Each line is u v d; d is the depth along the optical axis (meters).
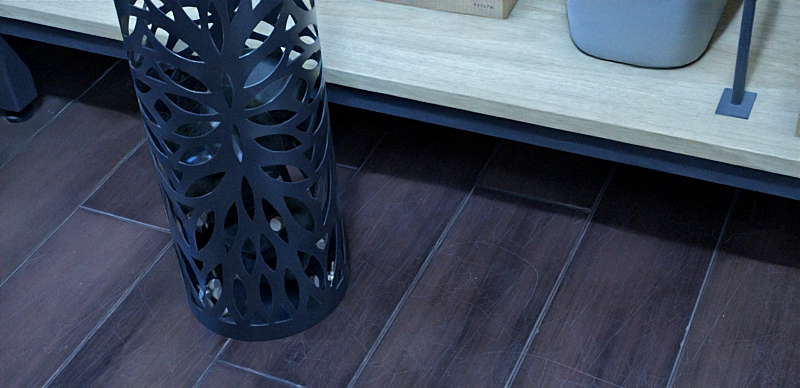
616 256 1.116
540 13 1.149
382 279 1.113
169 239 1.180
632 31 1.036
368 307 1.085
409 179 1.230
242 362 1.041
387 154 1.267
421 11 1.168
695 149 0.978
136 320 1.092
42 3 1.234
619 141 1.016
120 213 1.218
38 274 1.152
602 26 1.046
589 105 1.022
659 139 0.987
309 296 1.094
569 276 1.099
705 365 1.001
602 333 1.039
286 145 1.040
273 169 0.978
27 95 1.352
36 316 1.105
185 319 1.089
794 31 1.092
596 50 1.068
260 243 0.997
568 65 1.073
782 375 0.987
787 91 1.018
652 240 1.130
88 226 1.205
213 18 1.025
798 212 1.148
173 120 0.917
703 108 1.007
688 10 1.007
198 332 1.074
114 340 1.073
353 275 1.120
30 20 1.238
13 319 1.104
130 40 0.896
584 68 1.068
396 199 1.206
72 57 1.470
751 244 1.116
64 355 1.063
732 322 1.039
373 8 1.179
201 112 0.962
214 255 1.000
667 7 1.006
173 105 0.907
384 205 1.199
